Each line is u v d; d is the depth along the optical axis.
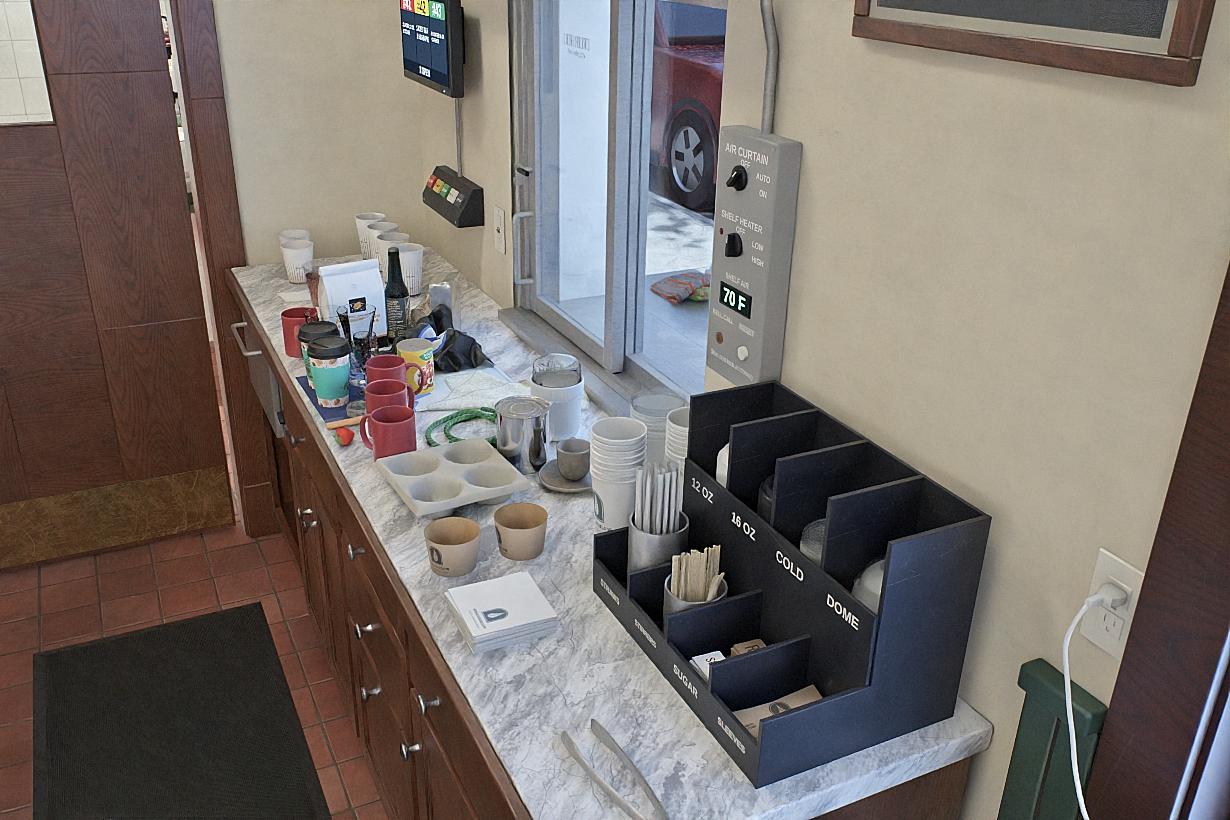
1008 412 1.268
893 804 1.360
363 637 2.142
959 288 1.306
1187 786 1.122
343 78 3.069
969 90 1.238
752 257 1.626
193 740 2.605
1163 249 1.048
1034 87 1.155
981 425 1.312
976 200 1.257
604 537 1.597
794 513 1.436
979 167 1.244
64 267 2.984
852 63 1.414
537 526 1.686
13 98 6.095
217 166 2.987
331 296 2.423
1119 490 1.143
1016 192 1.201
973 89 1.233
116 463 3.259
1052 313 1.184
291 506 3.402
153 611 3.094
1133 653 1.138
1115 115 1.071
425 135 3.196
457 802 1.617
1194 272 1.022
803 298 1.602
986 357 1.285
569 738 1.306
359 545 2.005
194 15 2.819
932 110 1.297
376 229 3.068
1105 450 1.151
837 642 1.325
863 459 1.455
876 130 1.394
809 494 1.435
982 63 1.214
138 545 3.414
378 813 2.415
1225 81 0.963
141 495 3.330
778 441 1.526
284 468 3.379
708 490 1.561
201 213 3.037
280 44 2.961
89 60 2.819
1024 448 1.255
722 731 1.320
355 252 3.282
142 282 3.091
